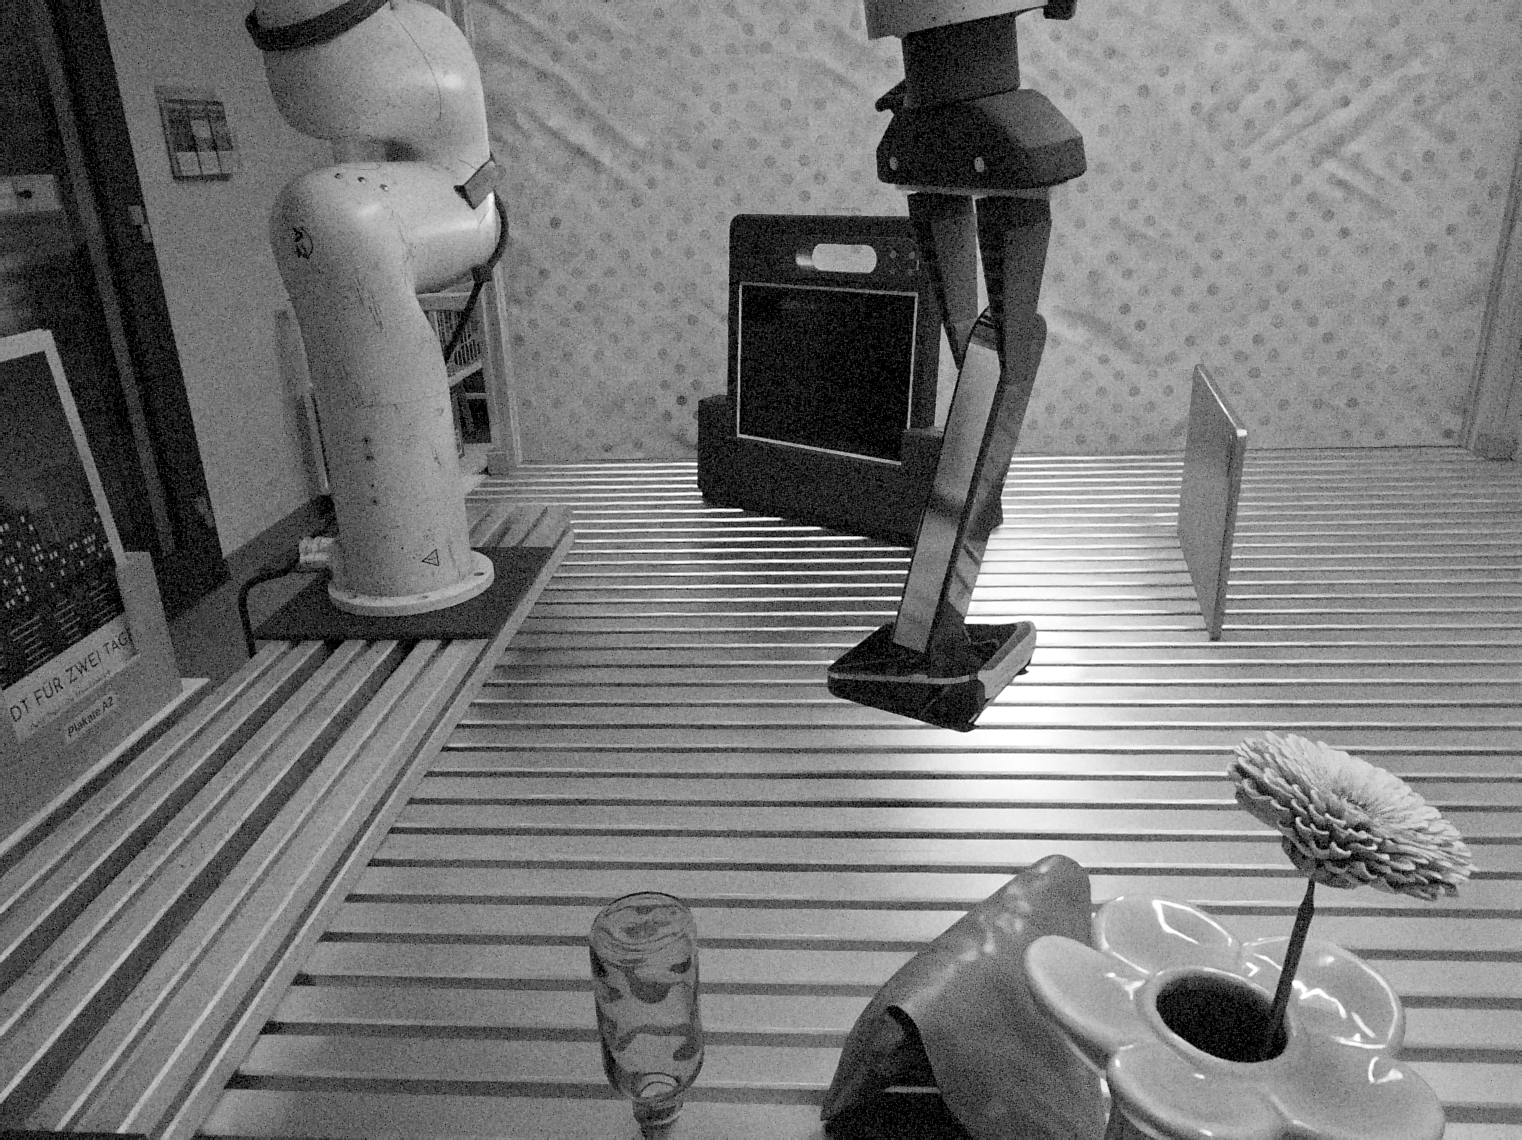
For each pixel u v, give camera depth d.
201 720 0.693
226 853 0.572
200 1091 0.450
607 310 1.325
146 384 3.176
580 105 1.244
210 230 3.471
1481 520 1.072
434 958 0.541
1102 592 0.937
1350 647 0.832
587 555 1.066
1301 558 1.001
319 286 0.747
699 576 1.013
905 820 0.636
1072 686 0.791
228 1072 0.471
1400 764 0.672
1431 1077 0.453
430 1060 0.480
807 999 0.506
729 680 0.809
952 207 0.517
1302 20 1.167
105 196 2.991
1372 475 1.218
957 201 0.517
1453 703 0.744
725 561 1.040
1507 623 0.853
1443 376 1.289
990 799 0.653
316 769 0.633
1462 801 0.634
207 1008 0.458
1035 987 0.253
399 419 0.789
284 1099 0.463
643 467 1.351
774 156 1.250
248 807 0.598
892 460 1.049
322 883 0.573
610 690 0.800
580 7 1.208
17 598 1.591
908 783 0.672
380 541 0.816
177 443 3.297
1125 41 1.185
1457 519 1.076
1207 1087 0.236
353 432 0.788
